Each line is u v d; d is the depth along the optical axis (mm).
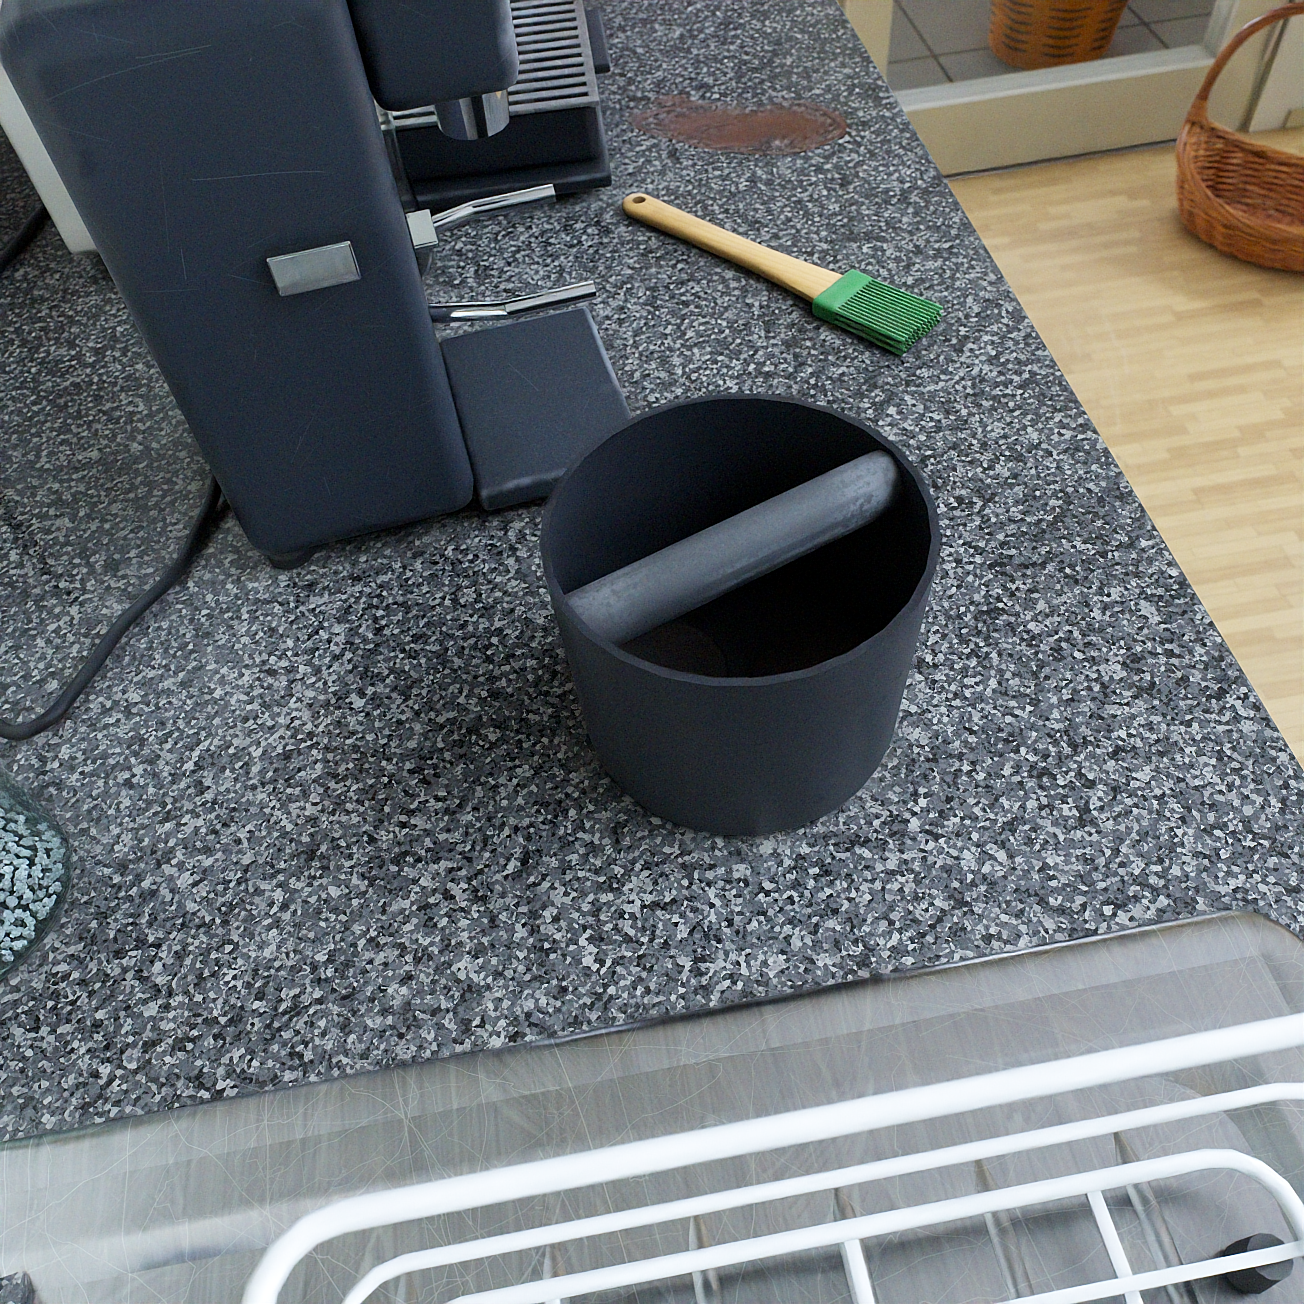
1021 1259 336
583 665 375
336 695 476
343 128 373
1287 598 1602
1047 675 457
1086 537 499
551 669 476
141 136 358
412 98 407
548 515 384
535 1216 353
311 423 458
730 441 428
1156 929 387
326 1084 375
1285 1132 347
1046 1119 360
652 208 662
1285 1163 344
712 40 799
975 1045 369
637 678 349
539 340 574
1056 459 529
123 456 576
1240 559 1650
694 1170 358
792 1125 244
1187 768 427
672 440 423
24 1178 364
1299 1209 316
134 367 620
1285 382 1867
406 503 504
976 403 556
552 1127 363
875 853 415
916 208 659
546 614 494
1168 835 411
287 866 429
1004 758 435
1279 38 2179
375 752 457
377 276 416
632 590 364
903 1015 376
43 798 455
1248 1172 324
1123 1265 314
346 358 439
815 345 591
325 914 416
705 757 374
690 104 746
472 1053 380
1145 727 439
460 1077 373
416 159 666
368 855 429
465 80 406
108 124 353
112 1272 351
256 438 456
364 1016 392
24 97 343
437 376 461
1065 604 478
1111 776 427
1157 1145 353
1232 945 382
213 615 507
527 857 424
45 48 334
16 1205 360
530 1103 368
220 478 470
